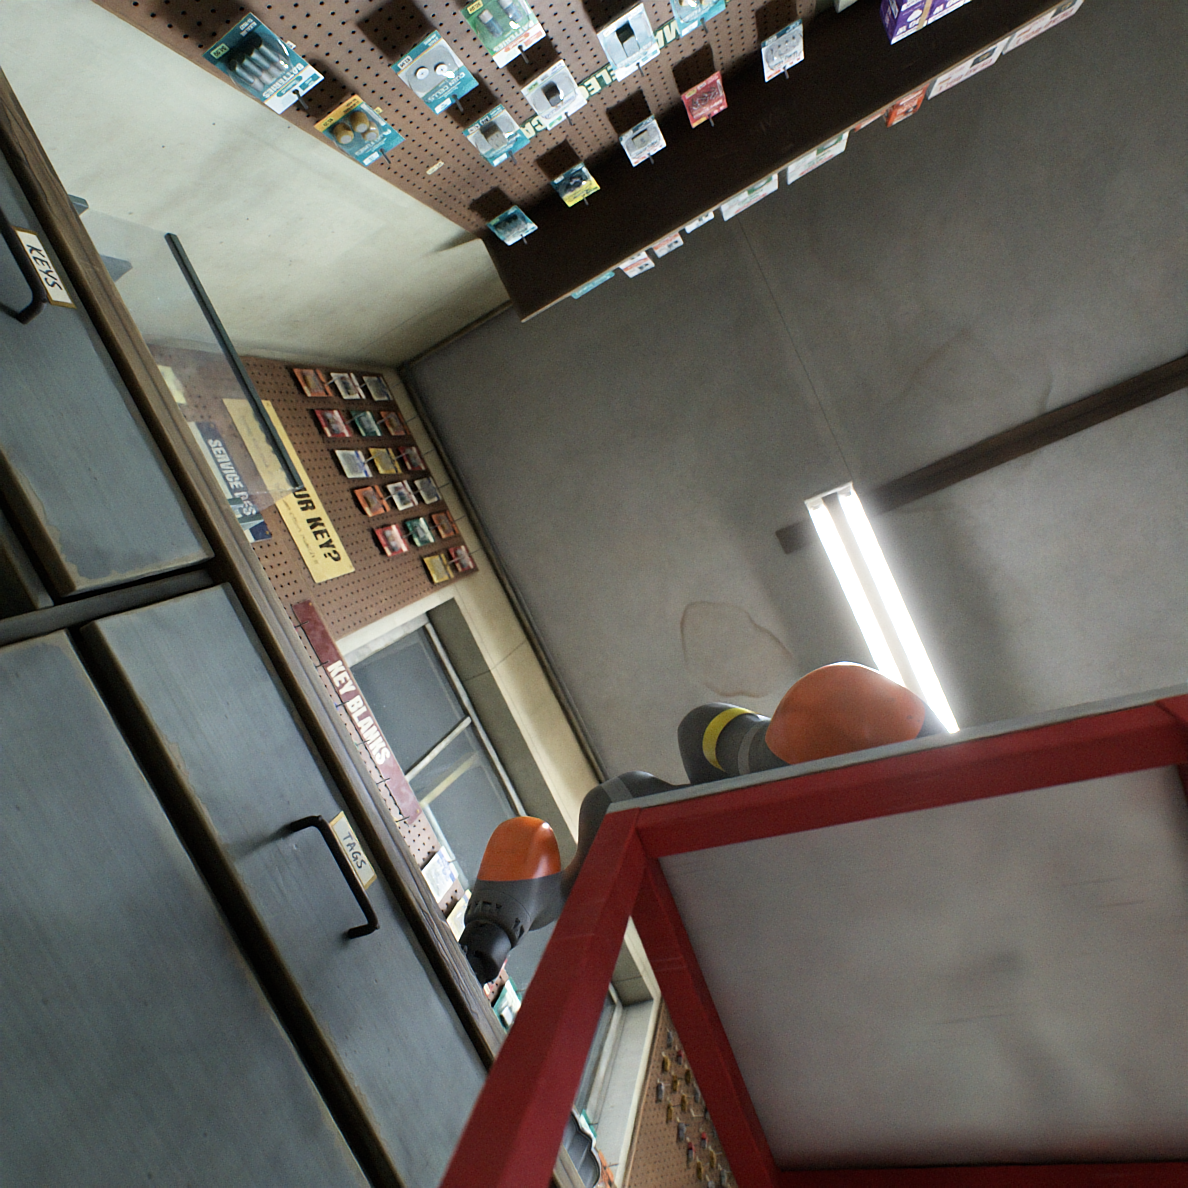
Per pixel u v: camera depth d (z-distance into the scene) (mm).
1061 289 2074
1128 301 2038
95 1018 478
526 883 1107
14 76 882
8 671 513
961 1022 526
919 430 2258
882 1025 544
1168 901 468
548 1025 358
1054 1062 513
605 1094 2215
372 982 691
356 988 672
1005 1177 531
